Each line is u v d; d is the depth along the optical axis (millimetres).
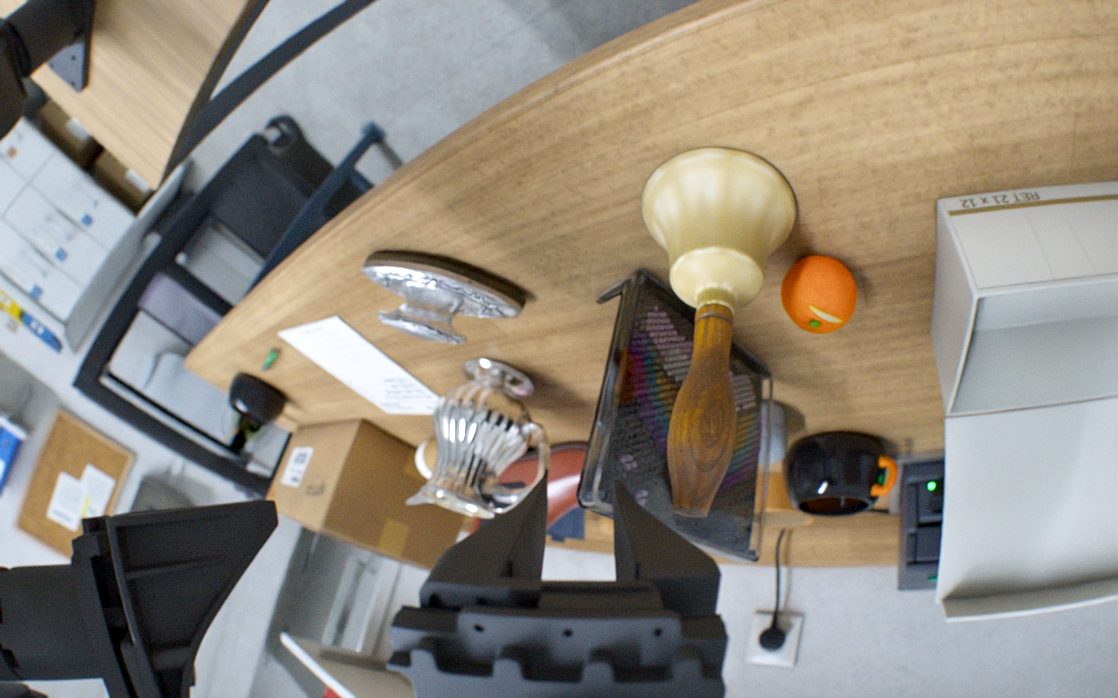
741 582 692
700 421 164
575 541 912
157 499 1525
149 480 1544
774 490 515
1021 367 200
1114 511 137
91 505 1306
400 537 755
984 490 203
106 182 1257
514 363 443
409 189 275
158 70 234
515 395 482
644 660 93
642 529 138
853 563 579
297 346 545
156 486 1510
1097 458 152
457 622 101
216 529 163
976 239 154
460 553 124
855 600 560
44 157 917
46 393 1211
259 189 1316
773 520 571
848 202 201
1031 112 113
